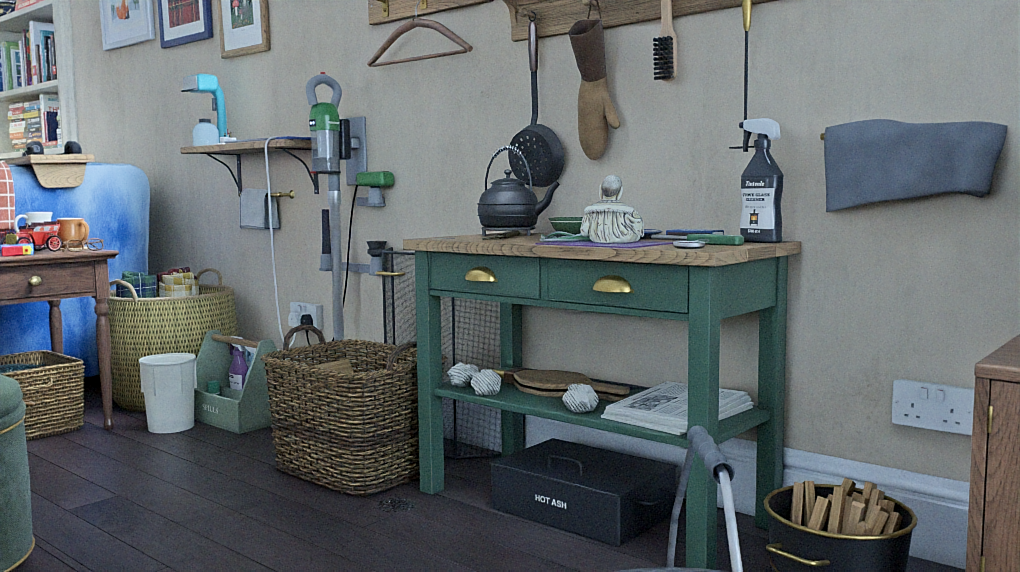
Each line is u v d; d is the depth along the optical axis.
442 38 2.515
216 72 3.316
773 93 1.879
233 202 3.320
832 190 1.756
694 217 2.031
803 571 1.463
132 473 2.326
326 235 2.884
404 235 2.699
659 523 1.938
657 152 2.081
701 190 2.013
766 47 1.880
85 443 2.611
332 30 2.839
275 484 2.225
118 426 2.798
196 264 3.542
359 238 2.844
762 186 1.790
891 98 1.721
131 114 3.791
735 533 0.542
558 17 2.214
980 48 1.610
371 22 2.675
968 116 1.634
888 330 1.765
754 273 1.742
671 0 1.999
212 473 2.318
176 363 2.690
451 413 2.600
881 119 1.690
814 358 1.872
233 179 3.305
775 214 1.790
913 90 1.693
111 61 3.869
